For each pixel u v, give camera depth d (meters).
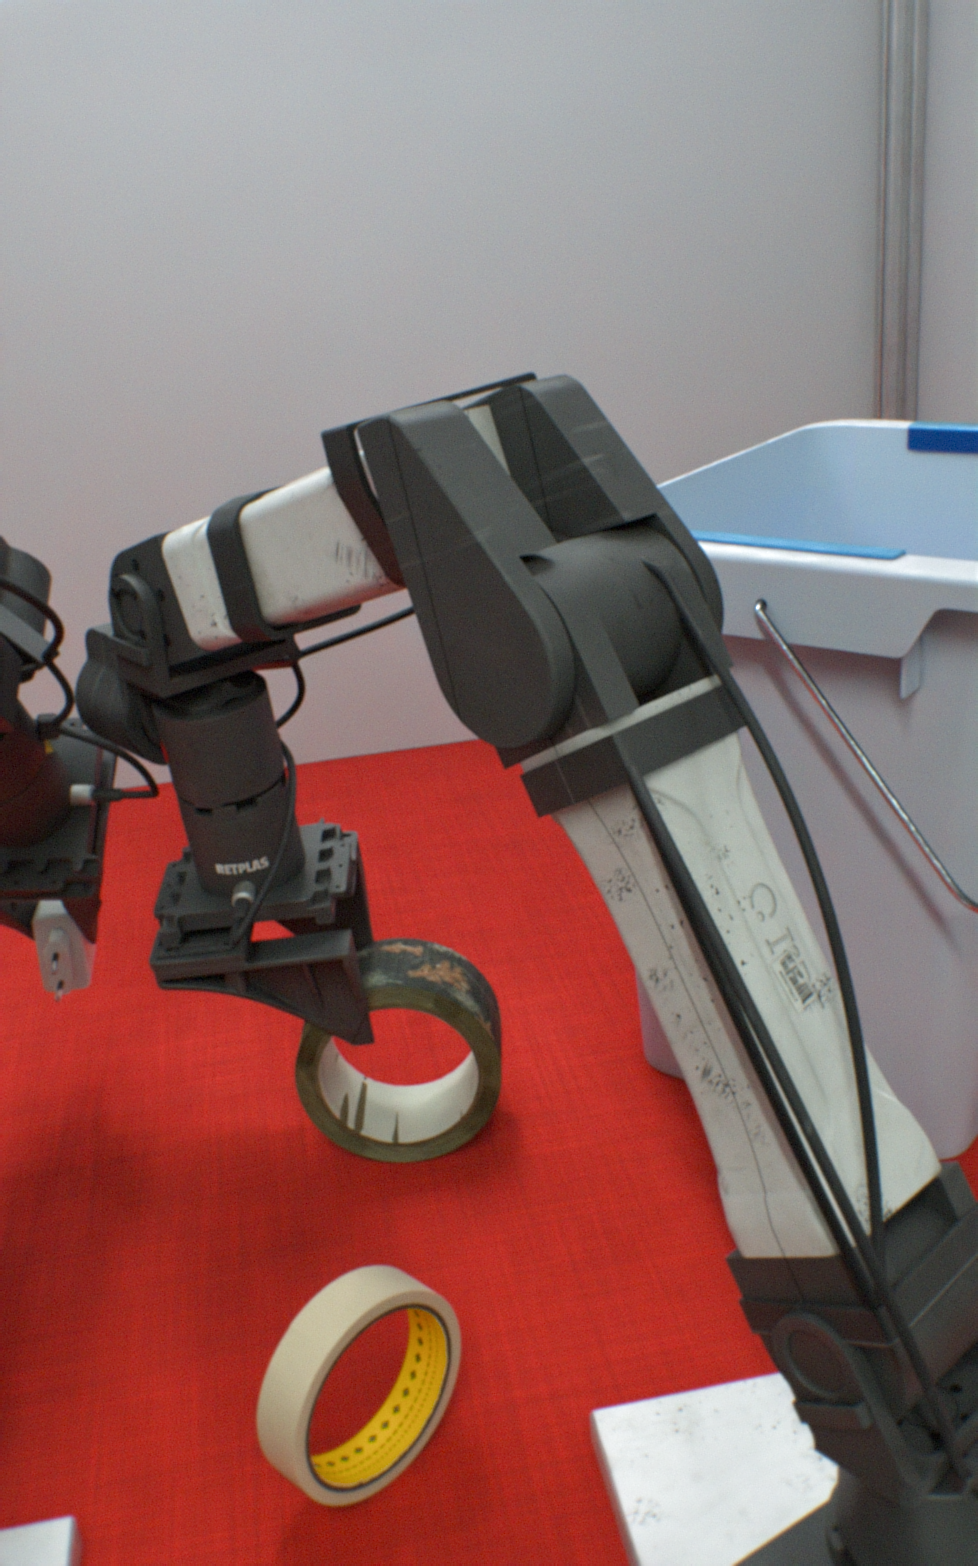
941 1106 0.797
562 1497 0.634
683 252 1.310
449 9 1.206
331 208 1.246
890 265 1.316
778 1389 0.656
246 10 1.181
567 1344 0.714
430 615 0.531
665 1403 0.654
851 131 1.297
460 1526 0.625
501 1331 0.725
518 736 0.517
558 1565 0.604
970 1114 0.808
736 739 0.535
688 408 1.362
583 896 1.131
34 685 1.350
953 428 0.932
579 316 1.314
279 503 0.614
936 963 0.758
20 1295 0.775
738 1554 0.583
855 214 1.323
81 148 1.197
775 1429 0.636
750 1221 0.531
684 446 1.374
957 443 0.933
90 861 0.802
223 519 0.643
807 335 1.356
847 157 1.304
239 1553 0.621
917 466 0.955
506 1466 0.651
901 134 1.276
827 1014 0.525
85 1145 0.891
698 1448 0.630
